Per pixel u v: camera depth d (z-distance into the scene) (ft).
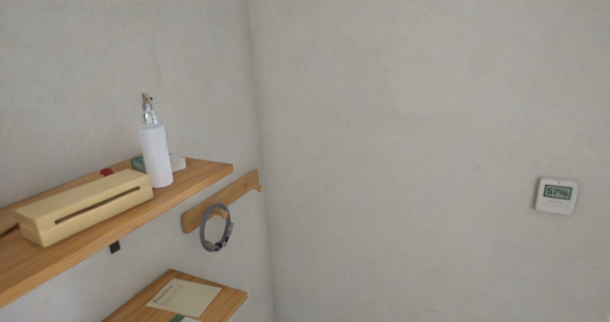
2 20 2.019
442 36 3.309
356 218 4.297
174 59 3.156
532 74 3.113
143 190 2.086
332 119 4.023
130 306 2.921
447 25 3.264
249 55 4.138
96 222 1.877
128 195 2.011
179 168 2.565
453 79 3.384
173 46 3.130
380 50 3.575
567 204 3.257
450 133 3.548
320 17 3.720
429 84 3.486
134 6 2.748
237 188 4.114
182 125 3.327
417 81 3.523
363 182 4.109
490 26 3.130
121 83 2.722
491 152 3.447
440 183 3.745
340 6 3.602
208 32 3.498
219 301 2.940
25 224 1.717
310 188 4.435
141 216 1.965
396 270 4.294
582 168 3.178
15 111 2.124
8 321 2.214
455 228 3.830
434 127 3.593
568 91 3.045
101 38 2.544
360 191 4.162
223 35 3.698
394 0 3.381
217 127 3.774
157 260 3.237
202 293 3.030
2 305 1.413
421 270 4.156
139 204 2.083
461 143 3.534
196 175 2.468
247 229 4.505
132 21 2.747
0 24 2.013
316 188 4.399
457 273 3.982
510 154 3.383
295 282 5.033
